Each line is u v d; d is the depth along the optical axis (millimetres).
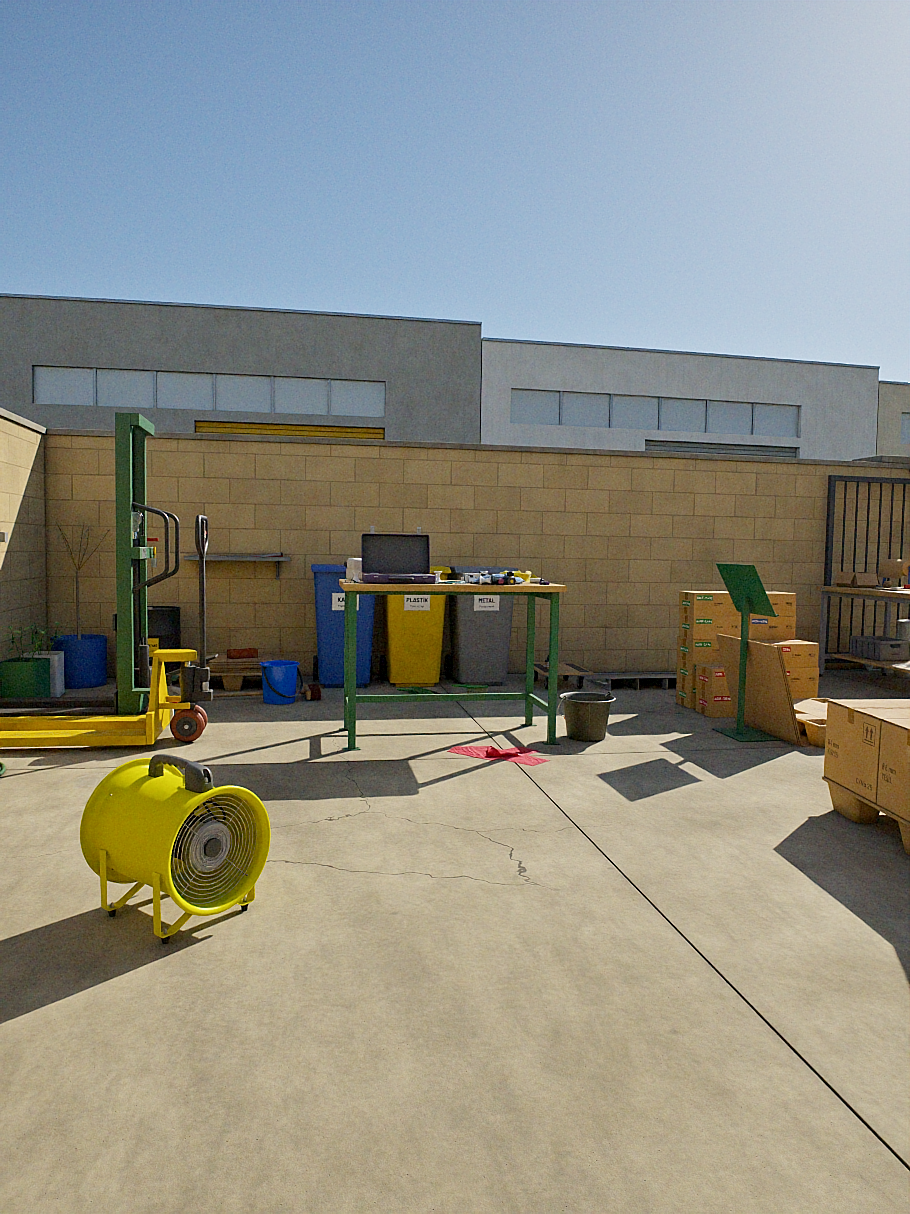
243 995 1960
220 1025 1832
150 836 2205
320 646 6224
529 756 4304
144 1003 1911
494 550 7066
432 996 1975
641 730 4980
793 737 4623
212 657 5089
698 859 2893
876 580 6980
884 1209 1320
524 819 3302
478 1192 1359
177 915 2379
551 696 4568
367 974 2073
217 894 2303
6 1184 1340
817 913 2459
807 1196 1351
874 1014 1908
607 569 7266
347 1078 1656
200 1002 1923
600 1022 1874
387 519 6879
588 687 6517
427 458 6903
